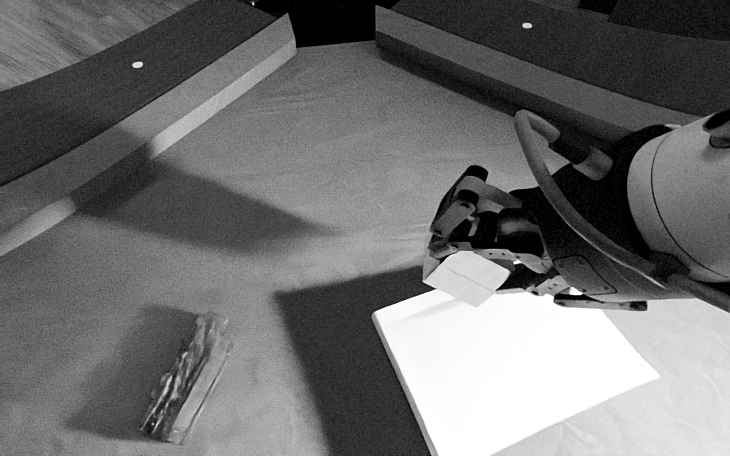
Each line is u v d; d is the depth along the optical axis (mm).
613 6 1613
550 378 345
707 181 151
